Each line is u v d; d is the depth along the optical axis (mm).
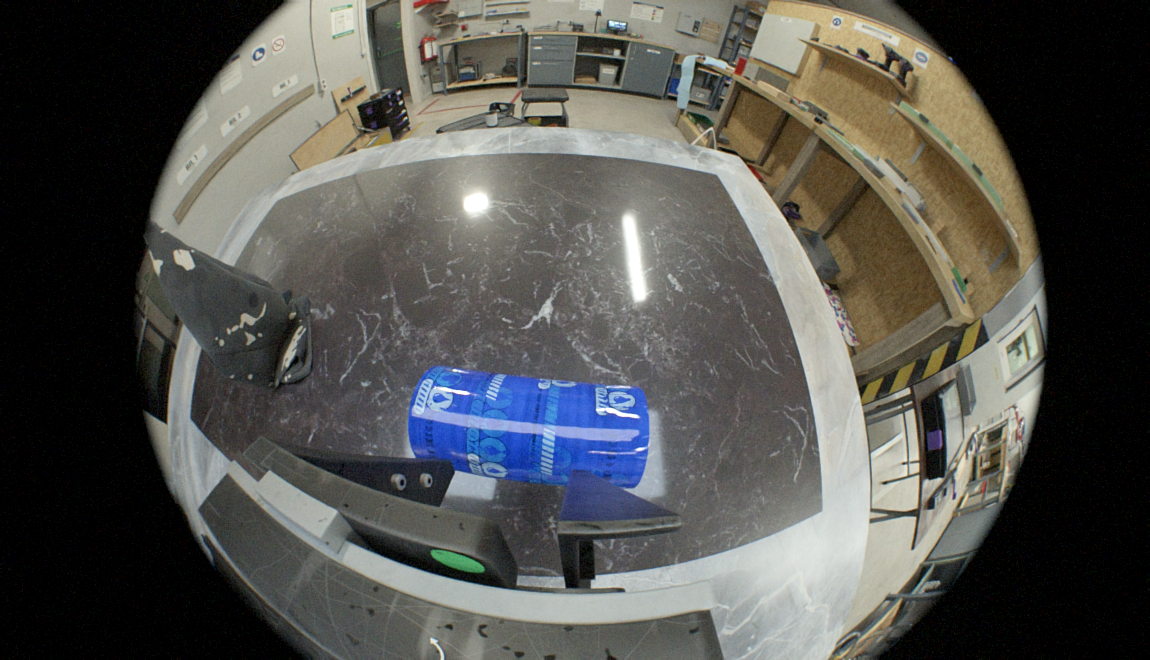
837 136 654
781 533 166
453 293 249
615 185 356
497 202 316
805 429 216
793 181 1012
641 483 187
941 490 231
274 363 166
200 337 65
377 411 186
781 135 1523
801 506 176
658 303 267
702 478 191
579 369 227
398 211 299
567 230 302
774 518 172
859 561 128
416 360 213
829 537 156
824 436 215
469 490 170
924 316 431
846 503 175
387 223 287
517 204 317
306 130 989
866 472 192
